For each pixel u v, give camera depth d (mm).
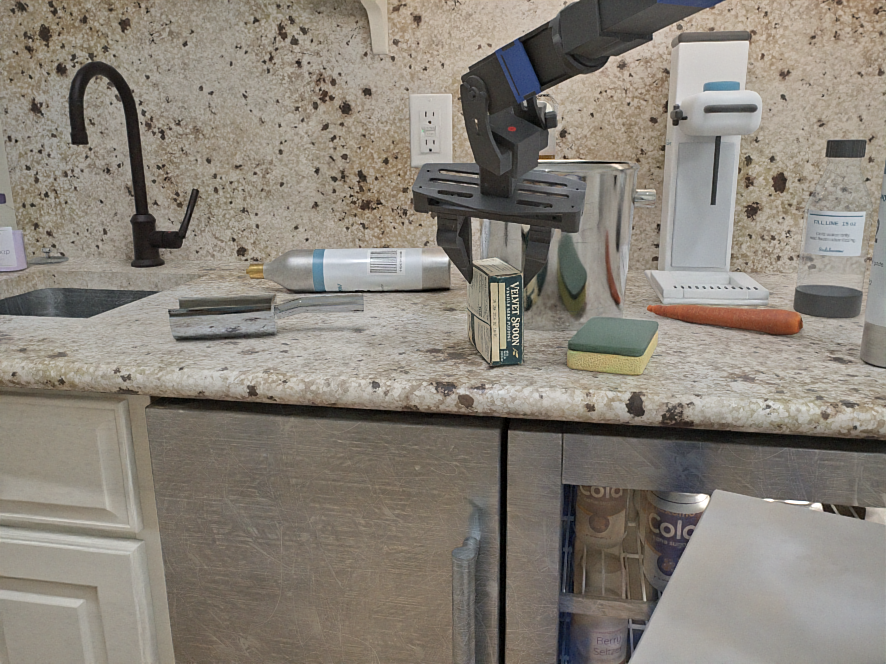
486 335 722
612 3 445
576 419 653
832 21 1077
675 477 692
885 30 1068
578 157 1192
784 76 1107
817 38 1086
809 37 1088
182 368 724
